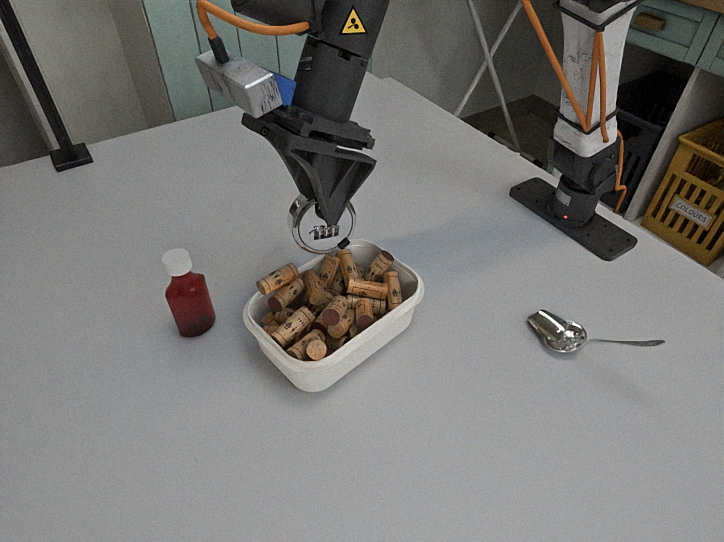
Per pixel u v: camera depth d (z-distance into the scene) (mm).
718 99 1680
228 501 472
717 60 1418
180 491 478
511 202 815
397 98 1080
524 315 641
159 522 458
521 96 2690
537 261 714
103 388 558
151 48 1162
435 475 492
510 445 515
